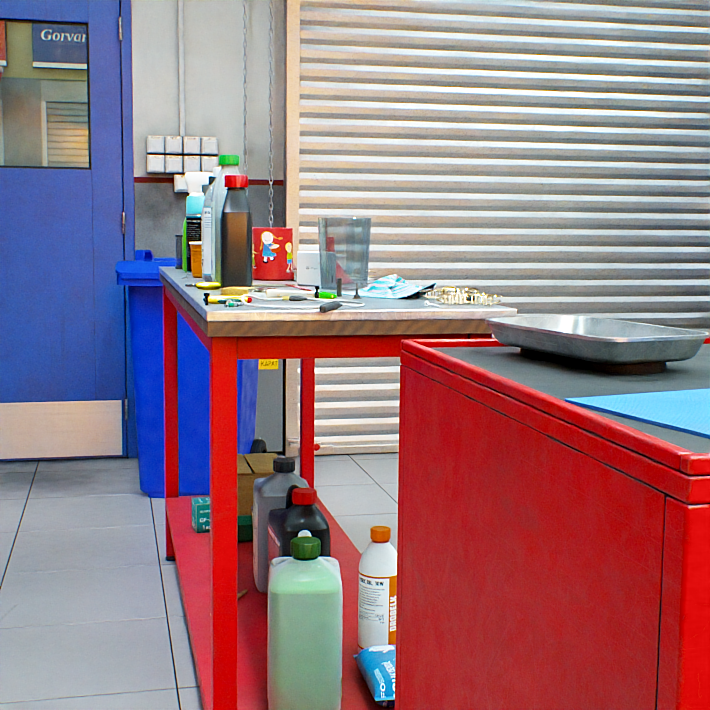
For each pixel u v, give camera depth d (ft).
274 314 5.492
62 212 15.120
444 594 3.787
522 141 16.297
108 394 15.555
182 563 8.790
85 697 7.823
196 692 7.921
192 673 8.250
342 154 15.731
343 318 5.572
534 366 3.761
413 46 15.790
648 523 2.329
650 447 2.315
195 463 13.325
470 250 16.280
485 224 16.284
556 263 16.623
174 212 15.449
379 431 16.254
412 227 16.060
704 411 2.815
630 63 16.536
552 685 2.859
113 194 15.238
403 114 15.838
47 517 12.549
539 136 16.328
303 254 7.670
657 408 2.853
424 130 15.935
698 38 16.722
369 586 6.807
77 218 15.173
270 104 15.238
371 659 6.477
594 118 16.483
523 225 16.419
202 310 5.651
